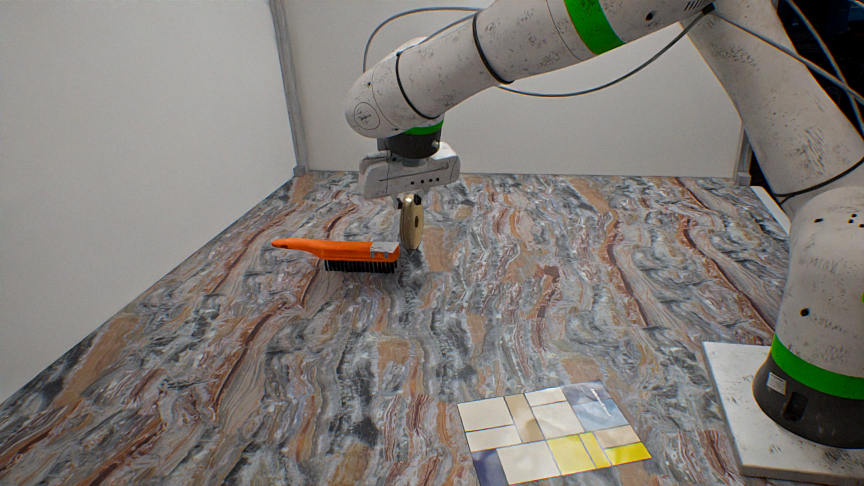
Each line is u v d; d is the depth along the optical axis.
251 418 0.774
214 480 0.679
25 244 0.862
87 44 0.958
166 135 1.164
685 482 0.634
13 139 0.834
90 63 0.966
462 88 0.749
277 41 1.584
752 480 0.630
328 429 0.747
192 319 1.016
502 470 0.667
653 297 0.987
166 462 0.710
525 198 1.444
